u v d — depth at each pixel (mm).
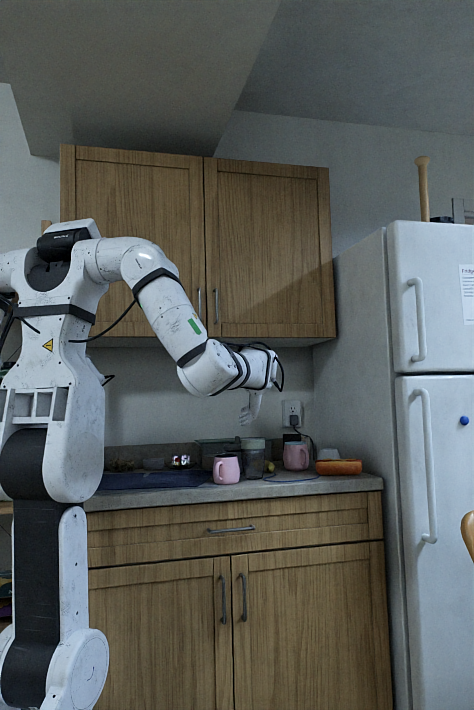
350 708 1591
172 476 1762
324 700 1574
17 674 1067
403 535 1594
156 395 2137
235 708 1504
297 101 2281
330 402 2096
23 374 1157
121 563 1464
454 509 1589
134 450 2062
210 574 1520
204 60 1552
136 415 2110
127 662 1450
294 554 1586
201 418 2173
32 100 1732
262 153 2347
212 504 1540
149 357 2144
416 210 2514
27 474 1075
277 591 1569
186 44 1482
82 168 1821
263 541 1566
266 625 1552
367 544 1646
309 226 2011
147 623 1472
